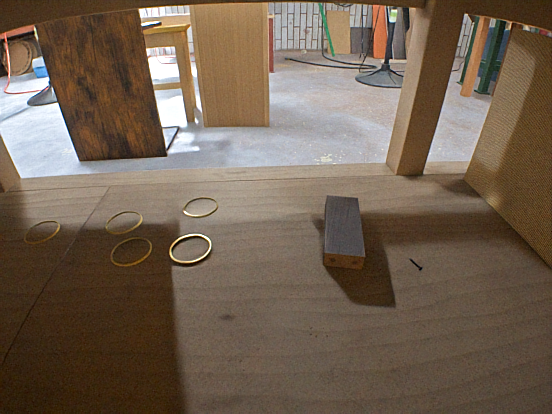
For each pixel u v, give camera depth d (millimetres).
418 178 680
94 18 817
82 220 556
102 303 403
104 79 927
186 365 335
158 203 601
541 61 430
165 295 417
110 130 1032
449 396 300
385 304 403
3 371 309
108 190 643
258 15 1090
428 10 500
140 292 420
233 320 385
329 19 3012
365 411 293
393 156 699
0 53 2909
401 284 431
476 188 634
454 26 505
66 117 988
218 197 618
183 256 480
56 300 403
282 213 572
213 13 1082
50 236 513
